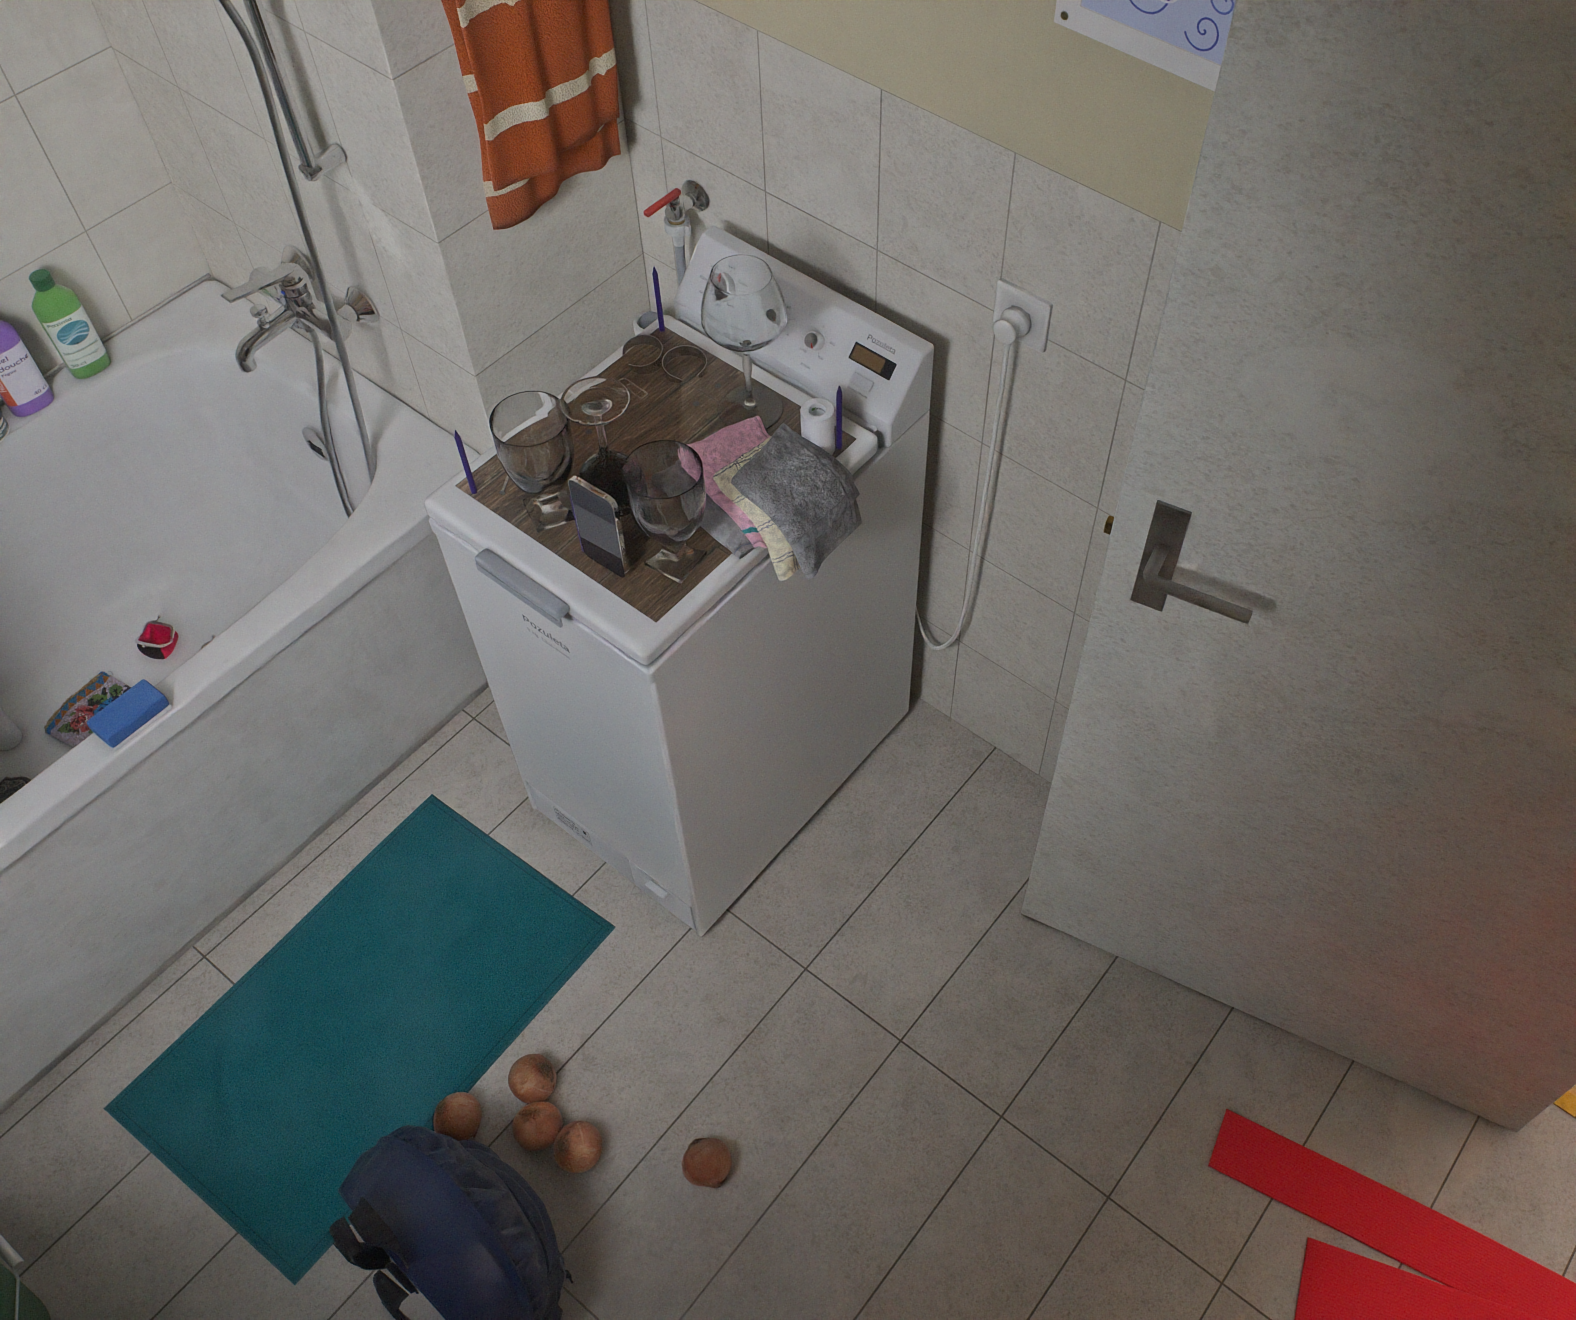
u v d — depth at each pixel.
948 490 2.257
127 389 2.460
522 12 1.776
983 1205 2.214
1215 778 1.936
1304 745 1.799
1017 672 2.477
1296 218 1.259
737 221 2.148
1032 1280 2.153
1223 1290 2.151
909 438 2.058
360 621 2.290
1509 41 1.071
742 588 1.875
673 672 1.840
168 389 2.504
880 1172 2.239
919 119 1.785
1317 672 1.687
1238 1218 2.212
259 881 2.482
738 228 2.158
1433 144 1.155
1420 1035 2.199
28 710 2.533
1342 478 1.453
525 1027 2.360
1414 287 1.258
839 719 2.425
